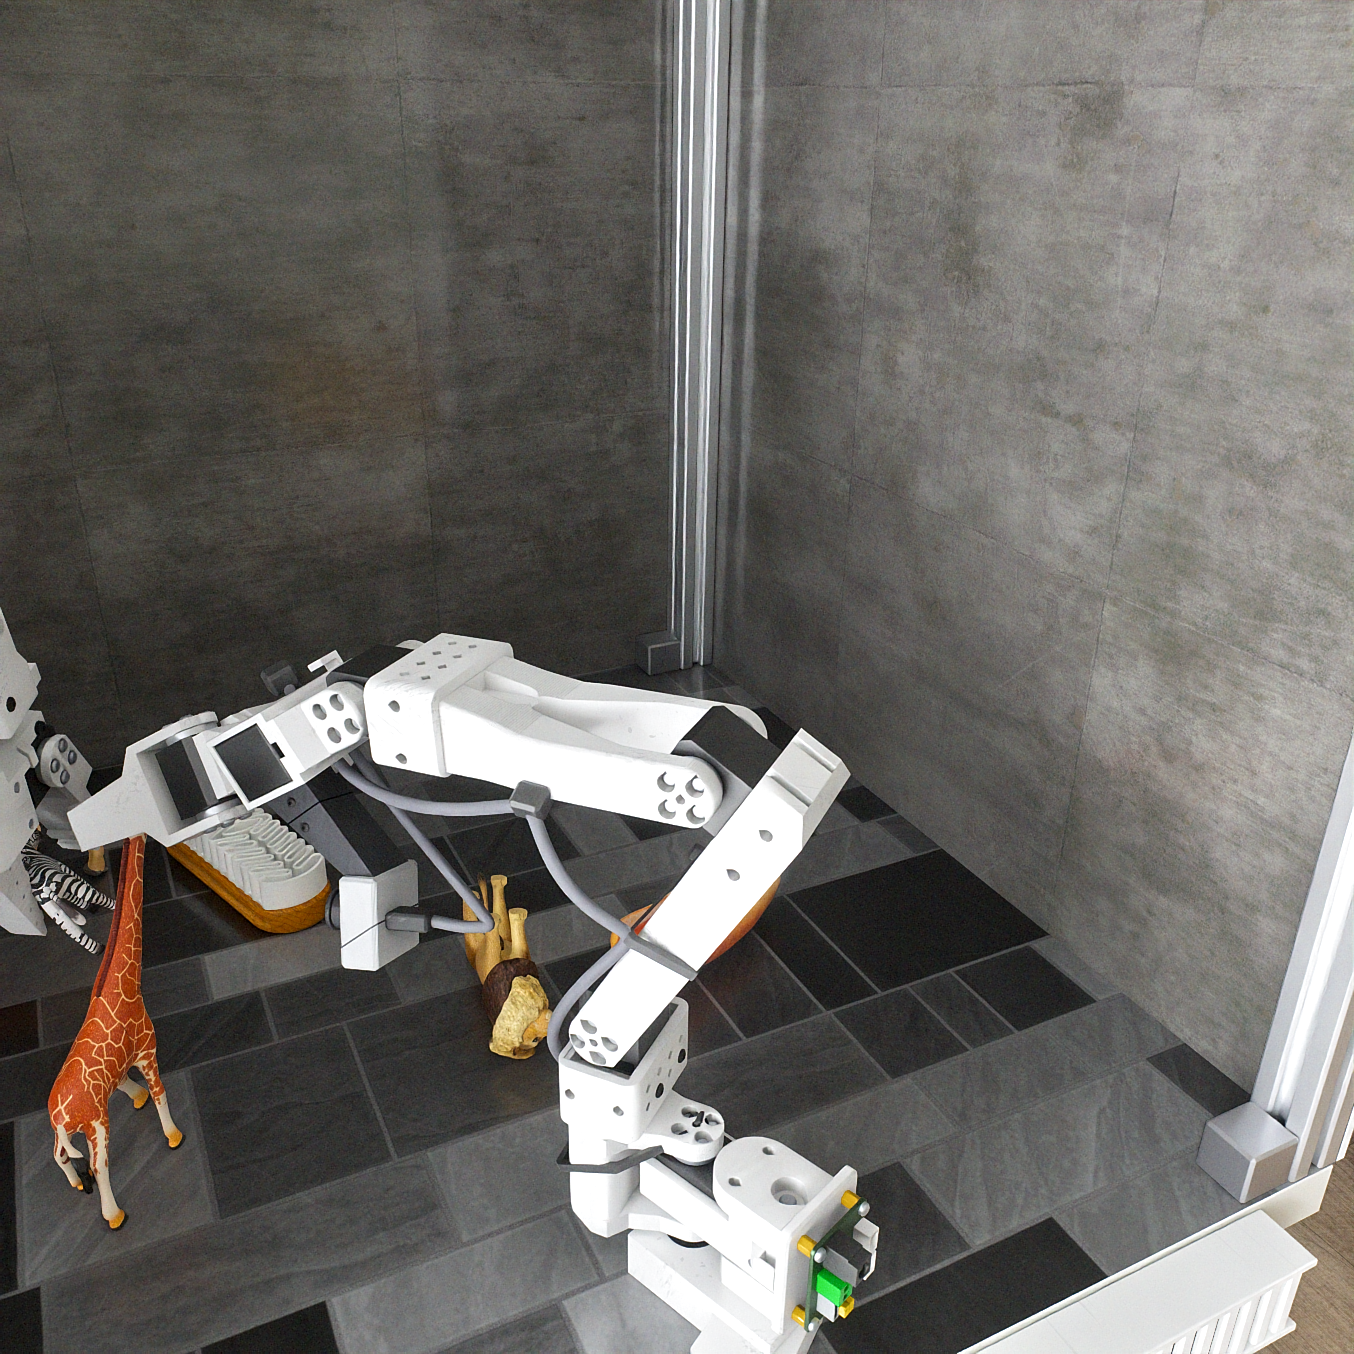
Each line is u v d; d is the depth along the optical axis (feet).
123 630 2.812
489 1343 1.581
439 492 3.023
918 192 2.327
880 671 2.731
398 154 2.684
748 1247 1.502
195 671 2.923
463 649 1.492
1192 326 1.830
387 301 2.793
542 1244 1.718
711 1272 1.597
